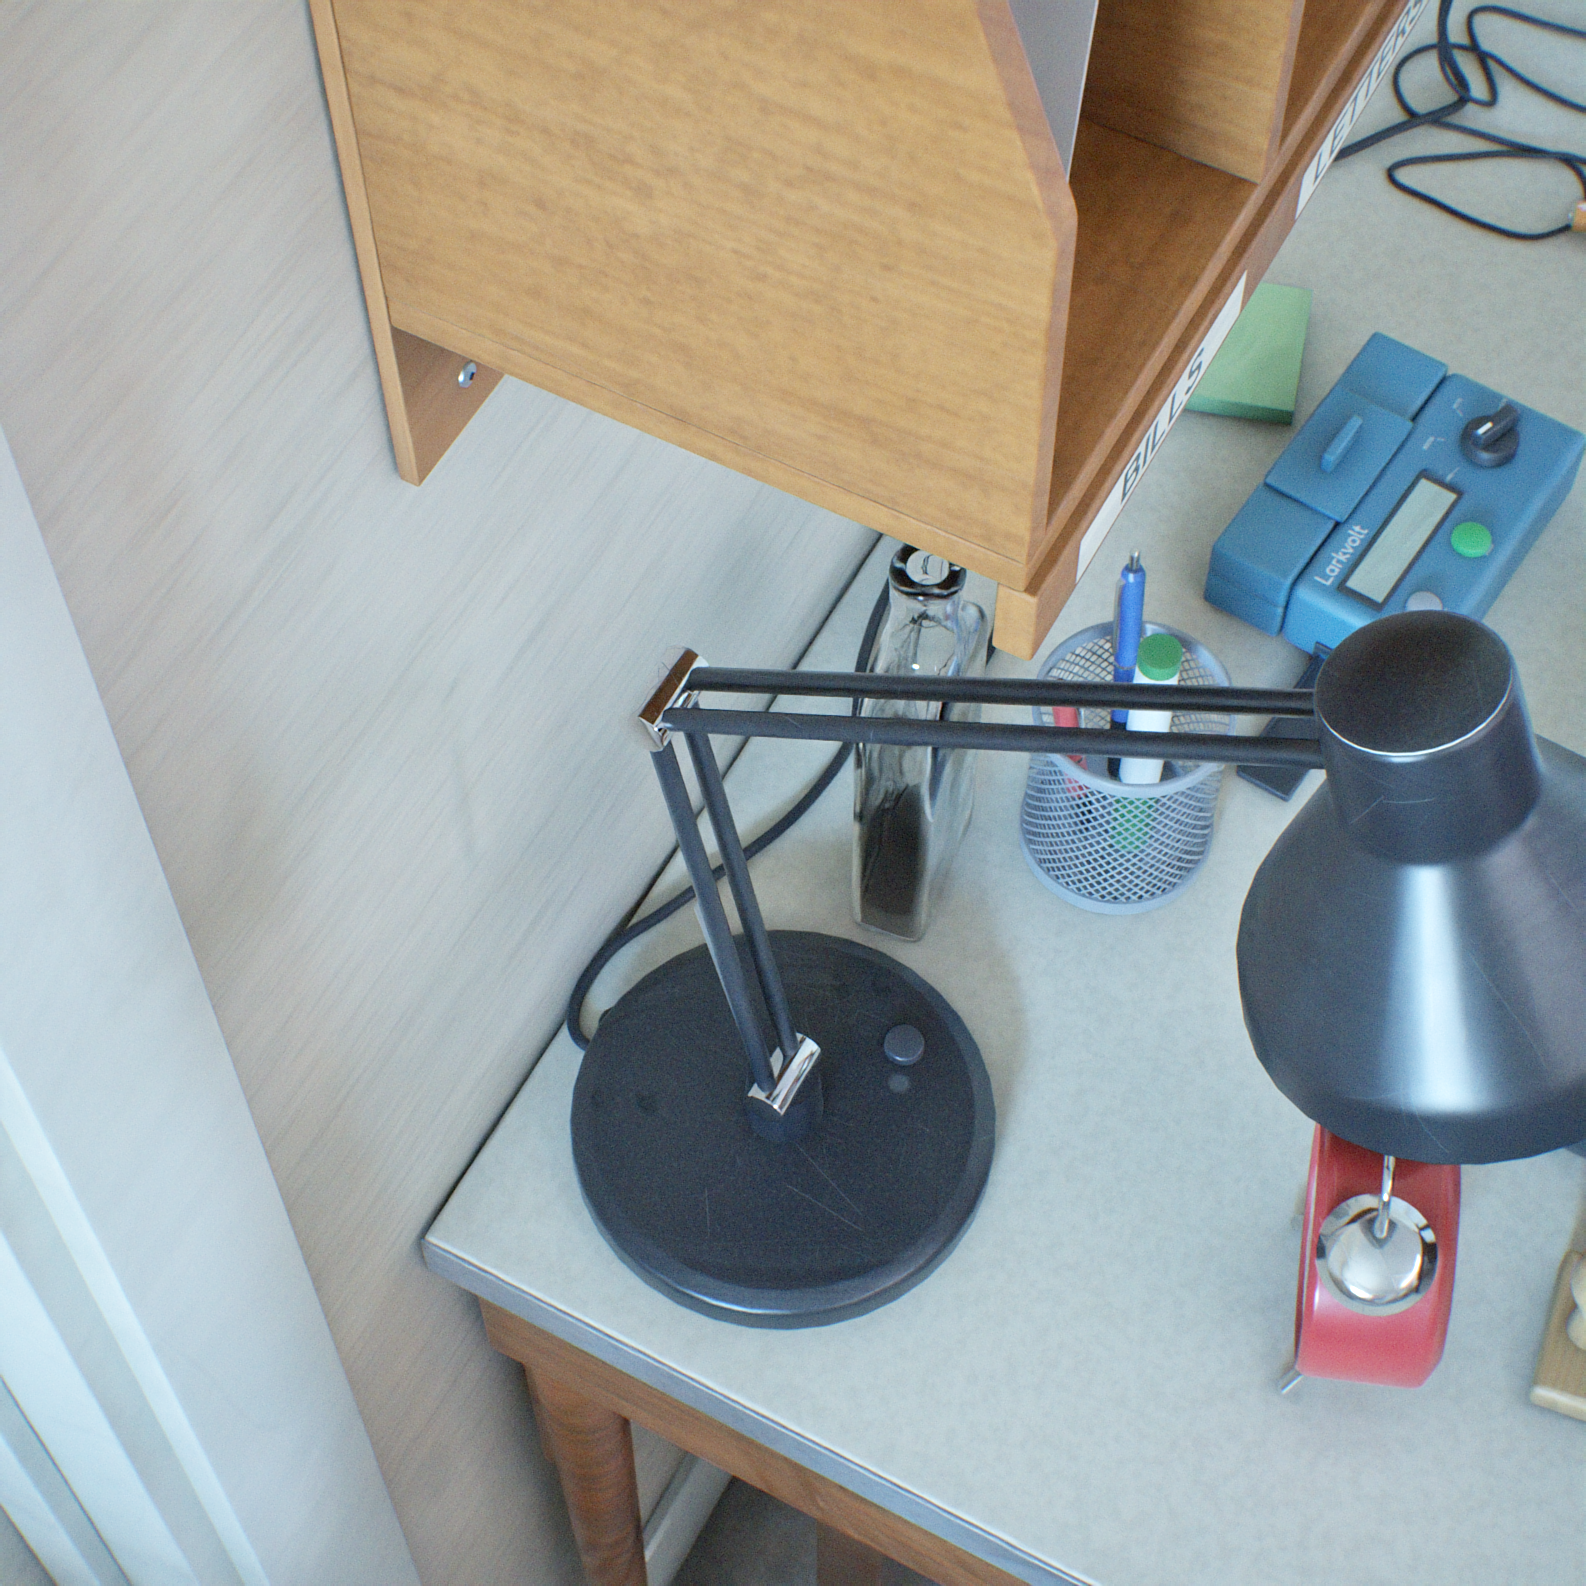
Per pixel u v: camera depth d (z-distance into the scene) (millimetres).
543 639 1023
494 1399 1355
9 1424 1003
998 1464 1104
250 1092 952
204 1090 878
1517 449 1299
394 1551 1252
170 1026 839
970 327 678
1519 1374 1120
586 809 1136
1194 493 1349
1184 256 794
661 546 1092
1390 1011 786
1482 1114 786
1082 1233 1154
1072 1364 1125
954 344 685
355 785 928
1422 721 743
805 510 1232
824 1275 1125
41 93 629
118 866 770
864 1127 1155
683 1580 1835
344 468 831
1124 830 1226
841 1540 1458
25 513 661
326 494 827
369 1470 1175
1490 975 774
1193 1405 1115
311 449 808
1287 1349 1127
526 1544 1519
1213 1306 1137
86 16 633
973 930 1227
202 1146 894
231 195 716
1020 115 621
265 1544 1097
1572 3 1516
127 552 741
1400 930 777
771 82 647
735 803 1262
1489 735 741
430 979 1058
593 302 744
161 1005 828
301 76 723
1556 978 774
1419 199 1444
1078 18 754
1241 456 1360
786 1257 1128
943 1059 1174
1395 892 775
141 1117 846
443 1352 1255
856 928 1229
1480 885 768
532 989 1166
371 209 762
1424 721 743
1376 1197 1023
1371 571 1267
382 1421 1217
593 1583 1521
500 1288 1151
